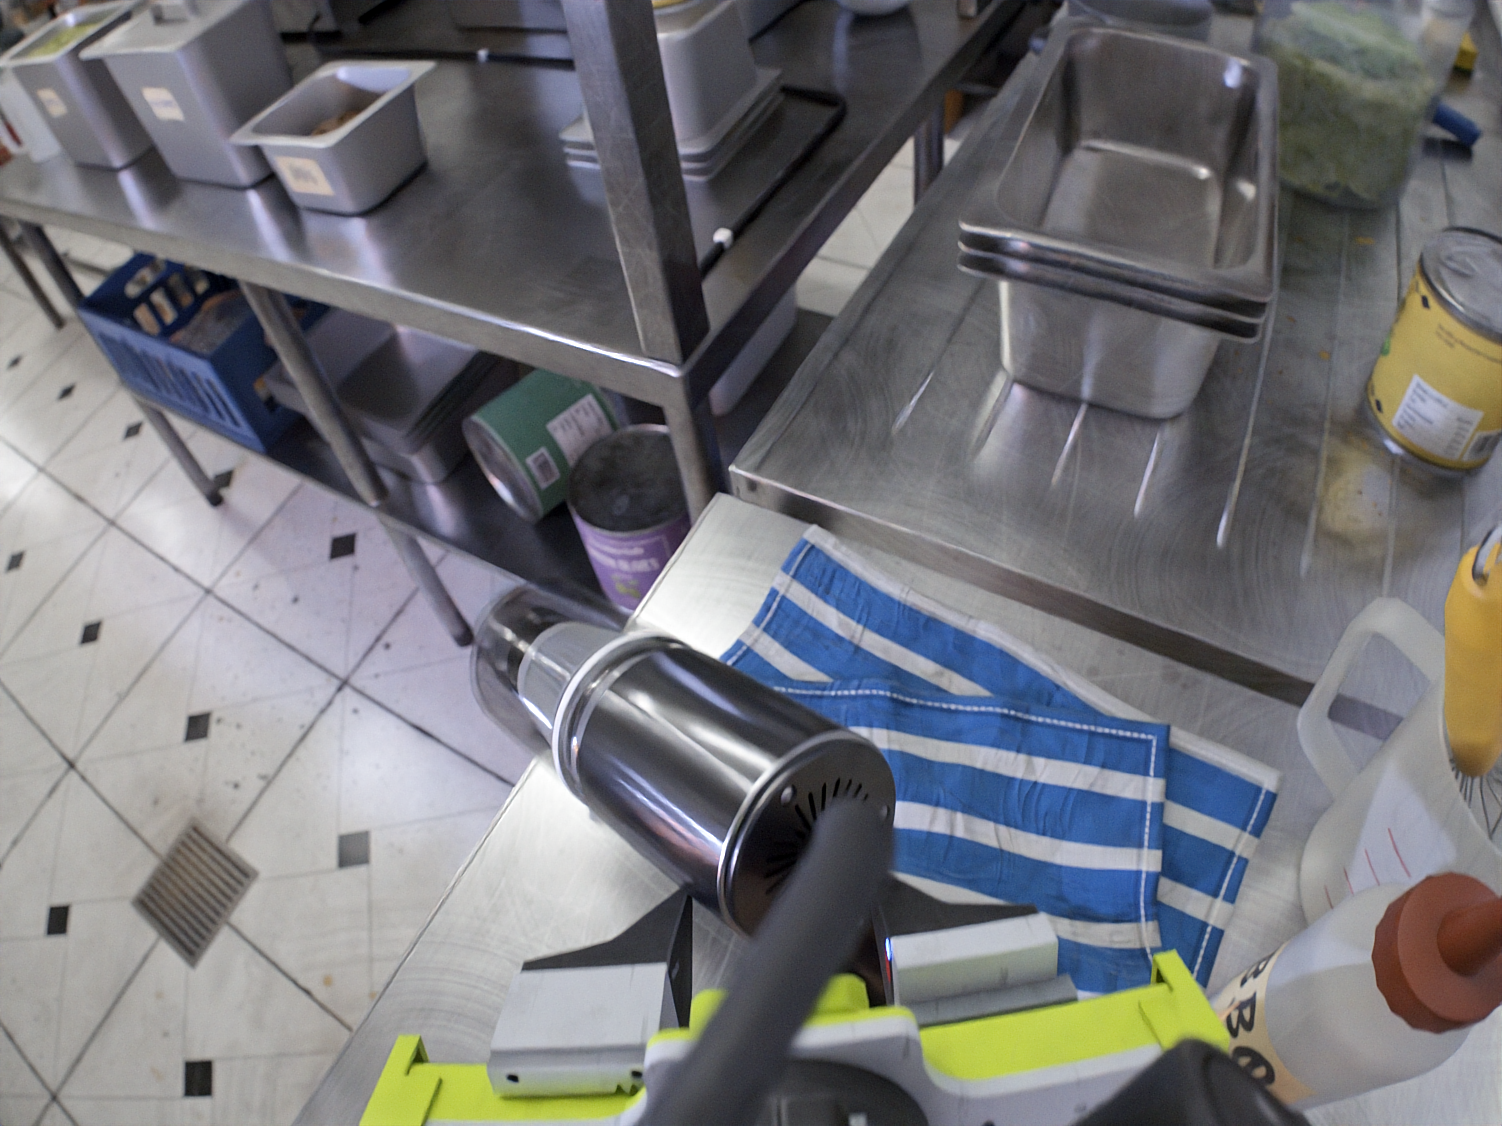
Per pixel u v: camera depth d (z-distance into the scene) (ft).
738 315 2.306
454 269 2.558
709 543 1.775
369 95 2.951
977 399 1.921
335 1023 3.989
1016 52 8.825
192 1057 3.894
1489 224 2.162
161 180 3.379
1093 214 2.123
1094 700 1.482
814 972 0.228
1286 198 2.268
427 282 2.538
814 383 1.990
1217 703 1.452
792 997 0.222
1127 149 2.280
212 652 5.418
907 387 1.963
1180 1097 0.269
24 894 4.483
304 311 4.925
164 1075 3.835
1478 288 1.459
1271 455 1.746
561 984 0.669
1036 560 1.667
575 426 3.760
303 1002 4.059
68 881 4.525
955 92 7.710
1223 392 1.862
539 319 2.358
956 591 1.648
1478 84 2.697
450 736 4.895
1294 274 2.076
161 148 3.200
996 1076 0.565
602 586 3.734
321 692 5.152
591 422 3.792
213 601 5.670
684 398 2.233
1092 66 2.159
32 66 3.171
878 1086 0.525
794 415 1.950
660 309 2.058
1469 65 2.705
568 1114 0.577
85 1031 3.974
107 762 4.999
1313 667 1.461
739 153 2.748
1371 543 1.591
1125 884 1.273
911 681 1.550
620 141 1.730
